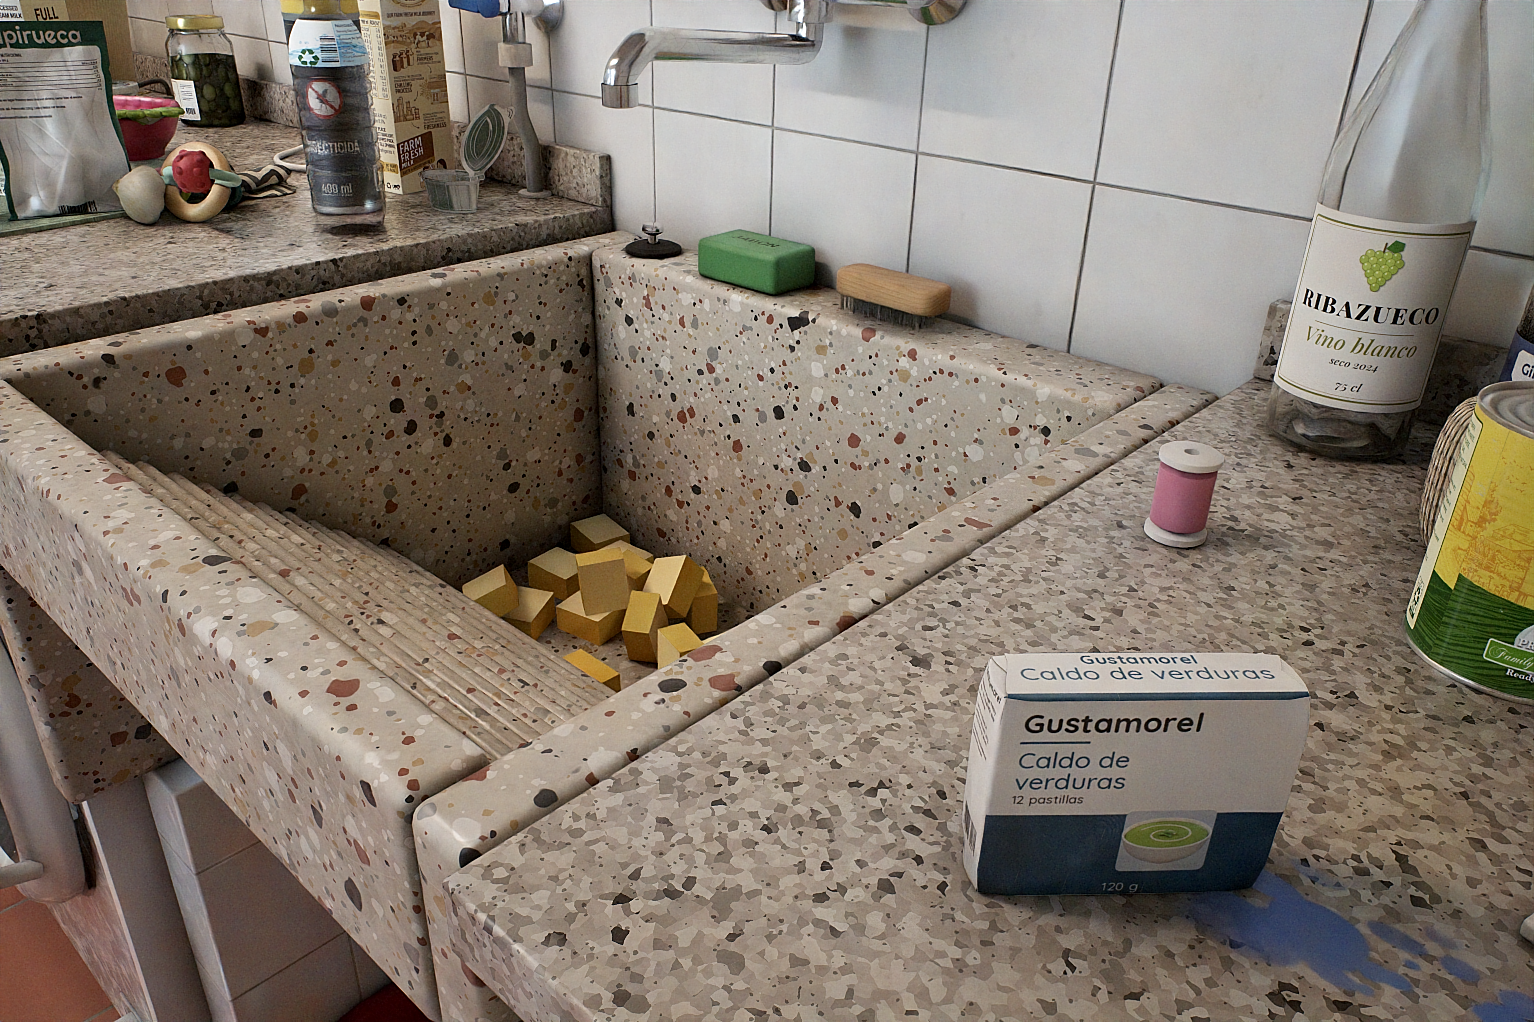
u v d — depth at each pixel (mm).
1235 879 333
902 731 400
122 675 609
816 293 946
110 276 866
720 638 486
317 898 495
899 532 905
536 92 1153
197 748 551
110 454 776
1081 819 319
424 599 817
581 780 403
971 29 805
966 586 490
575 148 1126
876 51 864
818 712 408
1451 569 432
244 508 841
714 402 1006
